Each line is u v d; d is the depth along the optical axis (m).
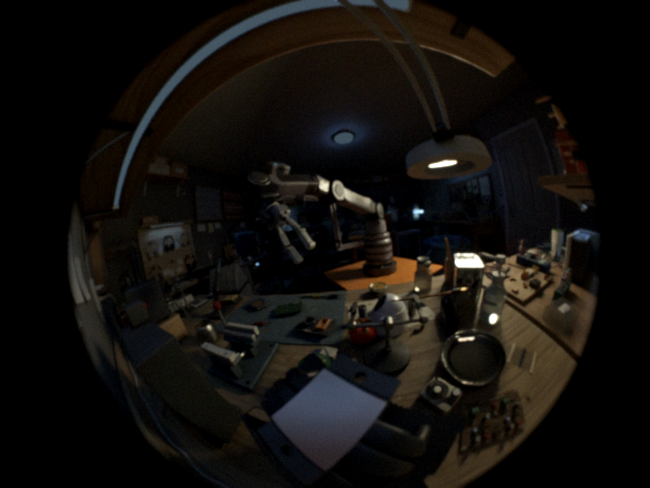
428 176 0.232
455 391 0.090
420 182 3.645
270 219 0.278
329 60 0.523
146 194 0.703
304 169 3.118
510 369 0.069
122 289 0.386
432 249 1.311
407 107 1.153
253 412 0.114
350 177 4.261
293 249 0.303
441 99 0.066
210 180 1.809
